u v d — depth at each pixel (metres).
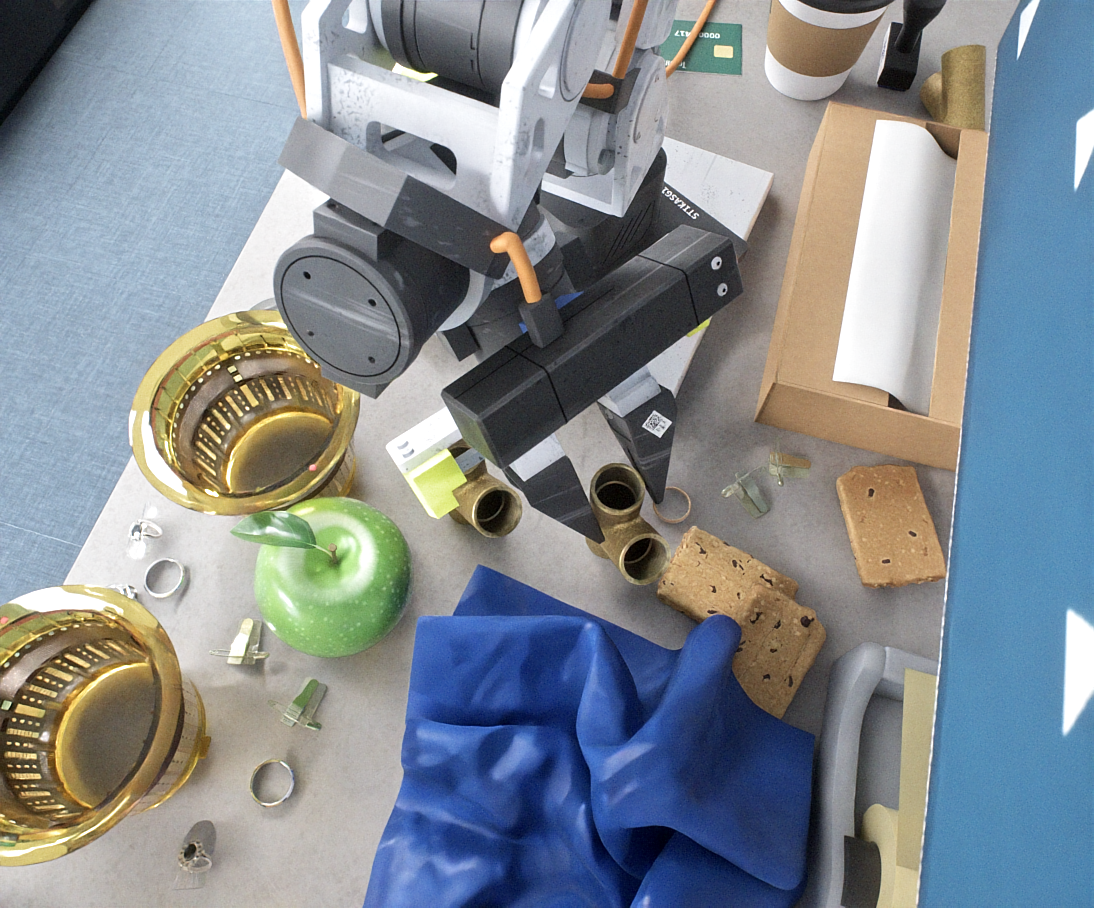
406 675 0.453
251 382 0.484
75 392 1.550
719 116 0.618
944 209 0.539
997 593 0.192
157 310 1.623
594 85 0.373
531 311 0.302
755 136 0.610
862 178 0.529
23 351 1.588
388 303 0.282
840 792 0.394
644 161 0.469
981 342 0.248
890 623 0.463
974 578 0.209
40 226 1.711
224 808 0.427
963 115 0.568
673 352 0.515
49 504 1.459
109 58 1.908
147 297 1.636
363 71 0.287
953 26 0.655
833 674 0.441
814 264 0.502
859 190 0.525
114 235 1.699
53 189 1.750
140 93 1.862
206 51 1.914
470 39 0.283
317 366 0.461
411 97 0.282
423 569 0.478
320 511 0.417
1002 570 0.192
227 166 1.772
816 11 0.547
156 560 0.476
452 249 0.285
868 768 0.411
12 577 1.405
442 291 0.303
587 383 0.314
